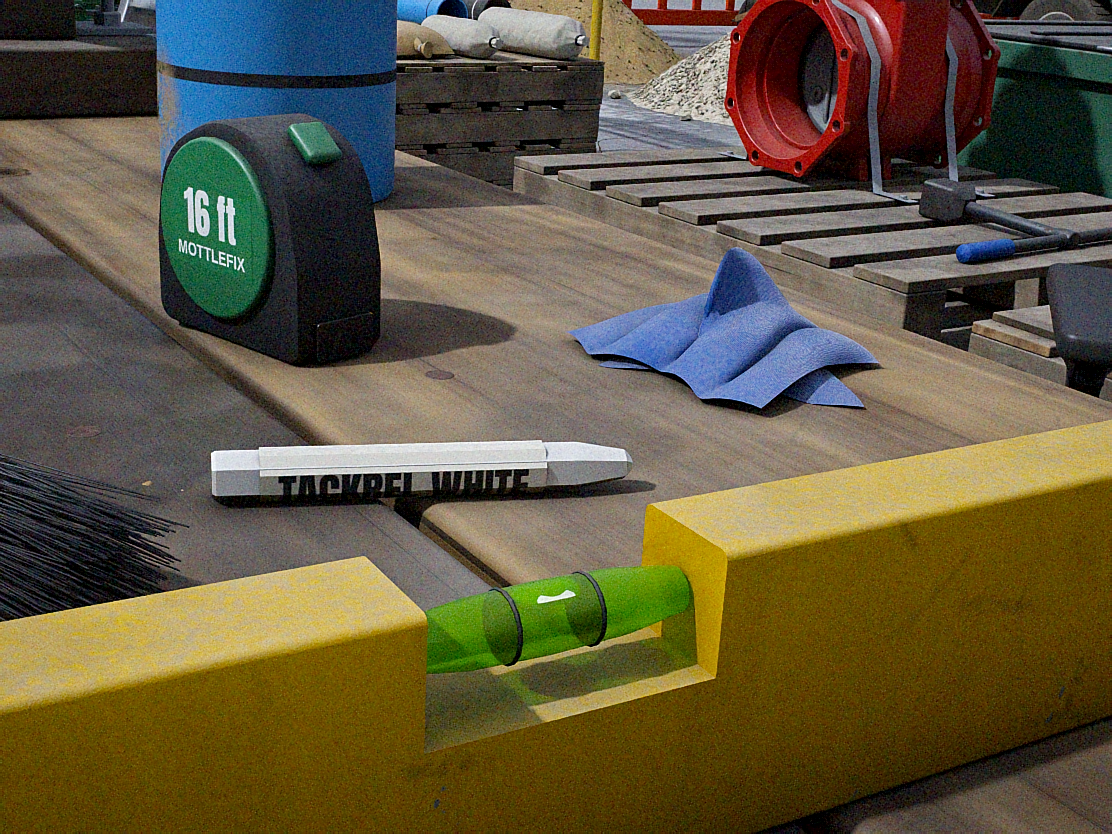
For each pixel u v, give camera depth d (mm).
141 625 198
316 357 495
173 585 336
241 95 714
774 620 241
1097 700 296
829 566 243
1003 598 270
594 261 670
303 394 469
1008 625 273
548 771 225
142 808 191
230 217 494
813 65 3158
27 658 188
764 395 475
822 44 3128
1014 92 3394
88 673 185
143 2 2659
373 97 745
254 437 429
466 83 4441
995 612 270
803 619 244
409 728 209
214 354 514
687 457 434
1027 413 492
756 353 498
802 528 242
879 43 2928
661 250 699
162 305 562
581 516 387
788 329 524
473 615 330
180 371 484
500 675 235
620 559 363
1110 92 3178
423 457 387
